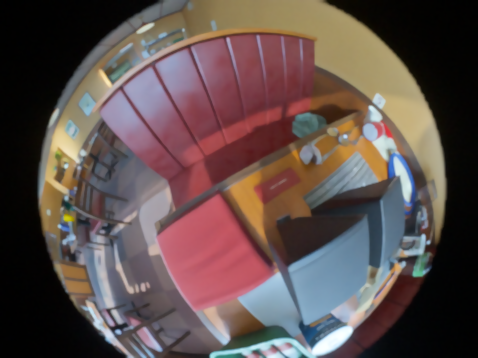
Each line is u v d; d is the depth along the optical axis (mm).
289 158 315
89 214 538
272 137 718
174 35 969
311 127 682
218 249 227
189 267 217
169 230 250
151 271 897
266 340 110
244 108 578
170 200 1154
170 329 599
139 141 418
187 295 192
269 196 279
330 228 92
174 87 338
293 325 157
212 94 443
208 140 637
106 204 1308
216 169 681
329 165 294
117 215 1191
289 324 161
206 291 194
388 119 252
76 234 347
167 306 741
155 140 466
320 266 69
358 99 372
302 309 65
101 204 778
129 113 301
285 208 271
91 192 647
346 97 441
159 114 391
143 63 177
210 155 729
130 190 1296
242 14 313
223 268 212
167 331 576
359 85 301
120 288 779
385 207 69
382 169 260
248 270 205
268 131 744
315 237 91
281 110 693
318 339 69
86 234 662
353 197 127
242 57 341
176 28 786
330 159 300
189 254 229
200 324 661
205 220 251
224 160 697
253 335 144
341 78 372
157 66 229
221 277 205
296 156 315
